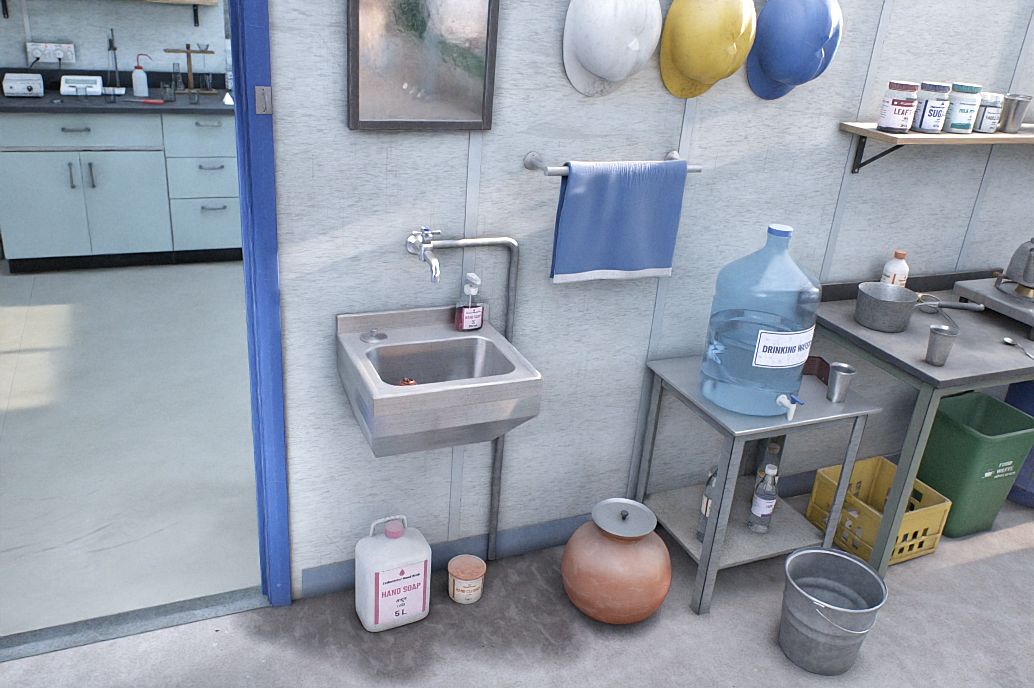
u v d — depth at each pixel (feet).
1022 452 9.242
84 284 14.425
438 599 7.994
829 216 8.539
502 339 7.040
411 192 6.703
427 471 7.847
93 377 11.446
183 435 10.283
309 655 7.239
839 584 7.851
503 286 7.376
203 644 7.262
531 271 7.426
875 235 8.899
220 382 11.590
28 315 13.107
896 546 8.875
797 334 7.123
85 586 7.789
